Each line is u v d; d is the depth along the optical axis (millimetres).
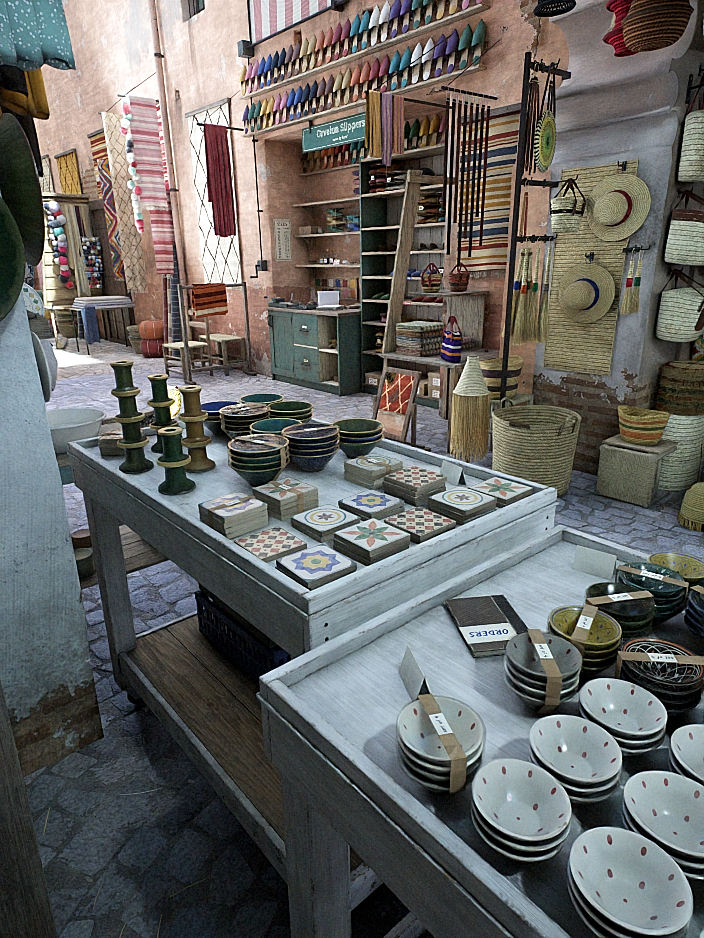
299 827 822
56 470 1538
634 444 3346
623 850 522
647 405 3632
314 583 932
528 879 551
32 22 2419
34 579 1570
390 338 4590
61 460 1975
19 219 1416
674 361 3549
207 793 1621
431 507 1208
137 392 1438
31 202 1390
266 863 1437
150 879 1407
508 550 1095
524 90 3193
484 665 829
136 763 1722
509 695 773
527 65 3154
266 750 814
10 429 1451
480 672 815
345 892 886
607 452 3385
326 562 982
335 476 1426
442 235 5399
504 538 1176
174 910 1341
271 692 763
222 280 7400
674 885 490
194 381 6968
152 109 7377
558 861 567
